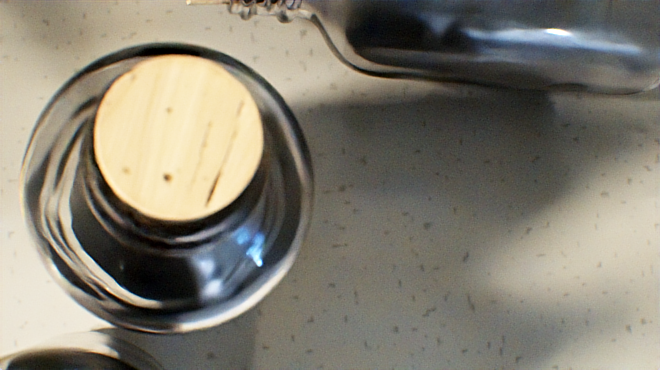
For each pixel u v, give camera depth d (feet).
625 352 0.638
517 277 0.627
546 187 0.641
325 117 0.614
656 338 0.645
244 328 0.583
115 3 0.594
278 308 0.590
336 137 0.614
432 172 0.625
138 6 0.597
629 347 0.639
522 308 0.625
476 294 0.619
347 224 0.607
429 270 0.615
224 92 0.264
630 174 0.658
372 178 0.615
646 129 0.667
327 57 0.620
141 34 0.595
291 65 0.614
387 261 0.609
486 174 0.633
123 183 0.254
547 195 0.641
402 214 0.616
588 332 0.634
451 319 0.613
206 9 0.607
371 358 0.598
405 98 0.628
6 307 0.553
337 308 0.598
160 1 0.601
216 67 0.264
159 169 0.257
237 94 0.264
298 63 0.615
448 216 0.623
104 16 0.592
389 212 0.614
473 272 0.621
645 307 0.646
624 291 0.644
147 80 0.259
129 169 0.255
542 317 0.627
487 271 0.623
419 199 0.620
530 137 0.644
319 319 0.594
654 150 0.666
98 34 0.589
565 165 0.647
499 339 0.619
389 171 0.618
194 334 0.576
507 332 0.620
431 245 0.617
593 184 0.650
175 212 0.257
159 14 0.600
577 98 0.657
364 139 0.618
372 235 0.610
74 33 0.586
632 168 0.659
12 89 0.572
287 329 0.589
